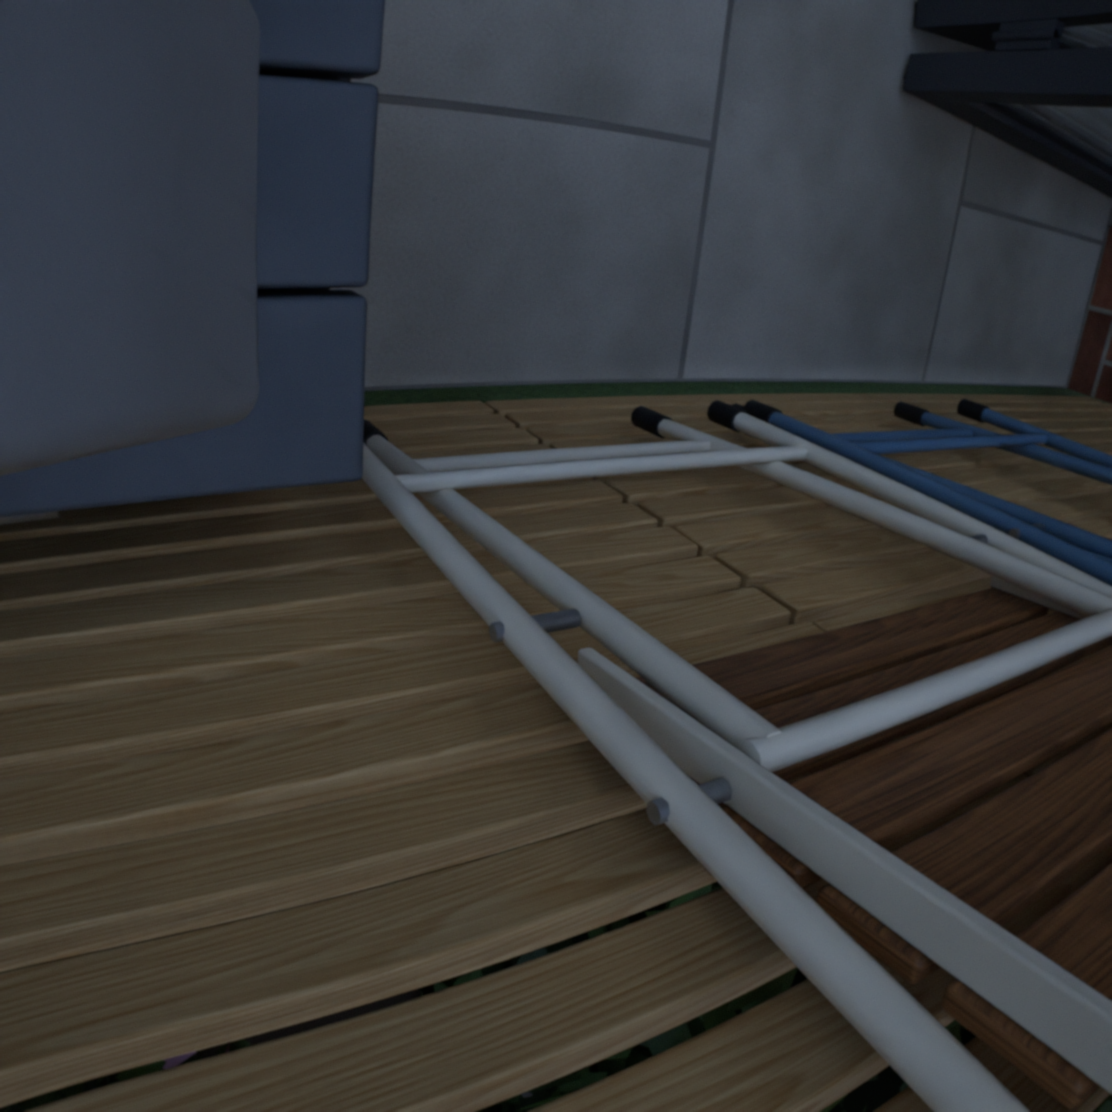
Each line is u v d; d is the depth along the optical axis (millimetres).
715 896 341
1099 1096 254
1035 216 1505
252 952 287
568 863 351
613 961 305
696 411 1096
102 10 66
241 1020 265
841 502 676
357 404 451
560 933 329
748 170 1146
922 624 508
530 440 907
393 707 458
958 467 1026
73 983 259
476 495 737
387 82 870
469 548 648
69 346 64
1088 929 238
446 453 835
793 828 283
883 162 1259
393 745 412
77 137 64
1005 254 1504
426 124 912
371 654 506
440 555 476
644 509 759
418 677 471
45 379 62
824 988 231
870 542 735
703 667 442
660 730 351
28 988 253
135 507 642
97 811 338
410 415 952
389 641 509
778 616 589
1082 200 1564
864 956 231
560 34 935
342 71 374
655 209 1104
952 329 1511
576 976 297
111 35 68
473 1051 262
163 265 78
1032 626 506
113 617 486
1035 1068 193
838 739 334
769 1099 251
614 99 1006
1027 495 939
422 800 379
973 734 370
